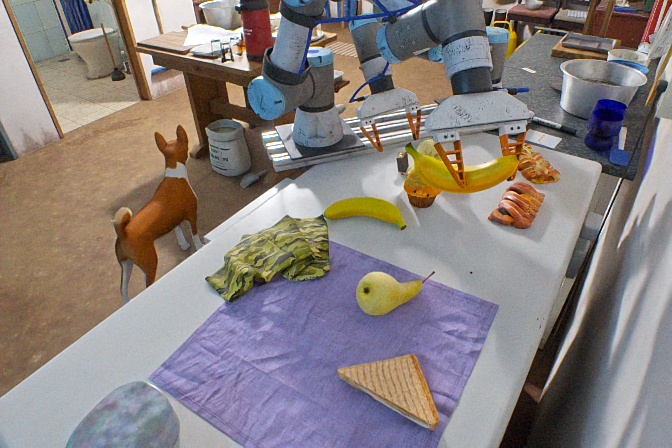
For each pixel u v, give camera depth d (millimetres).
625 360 548
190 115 3518
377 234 814
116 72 4266
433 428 509
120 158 2981
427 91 3764
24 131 3031
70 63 4872
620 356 585
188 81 2679
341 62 4461
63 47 5180
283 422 529
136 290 1971
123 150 3075
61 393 566
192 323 658
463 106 570
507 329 630
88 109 3723
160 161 2925
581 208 859
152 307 686
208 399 556
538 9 4293
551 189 914
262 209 888
